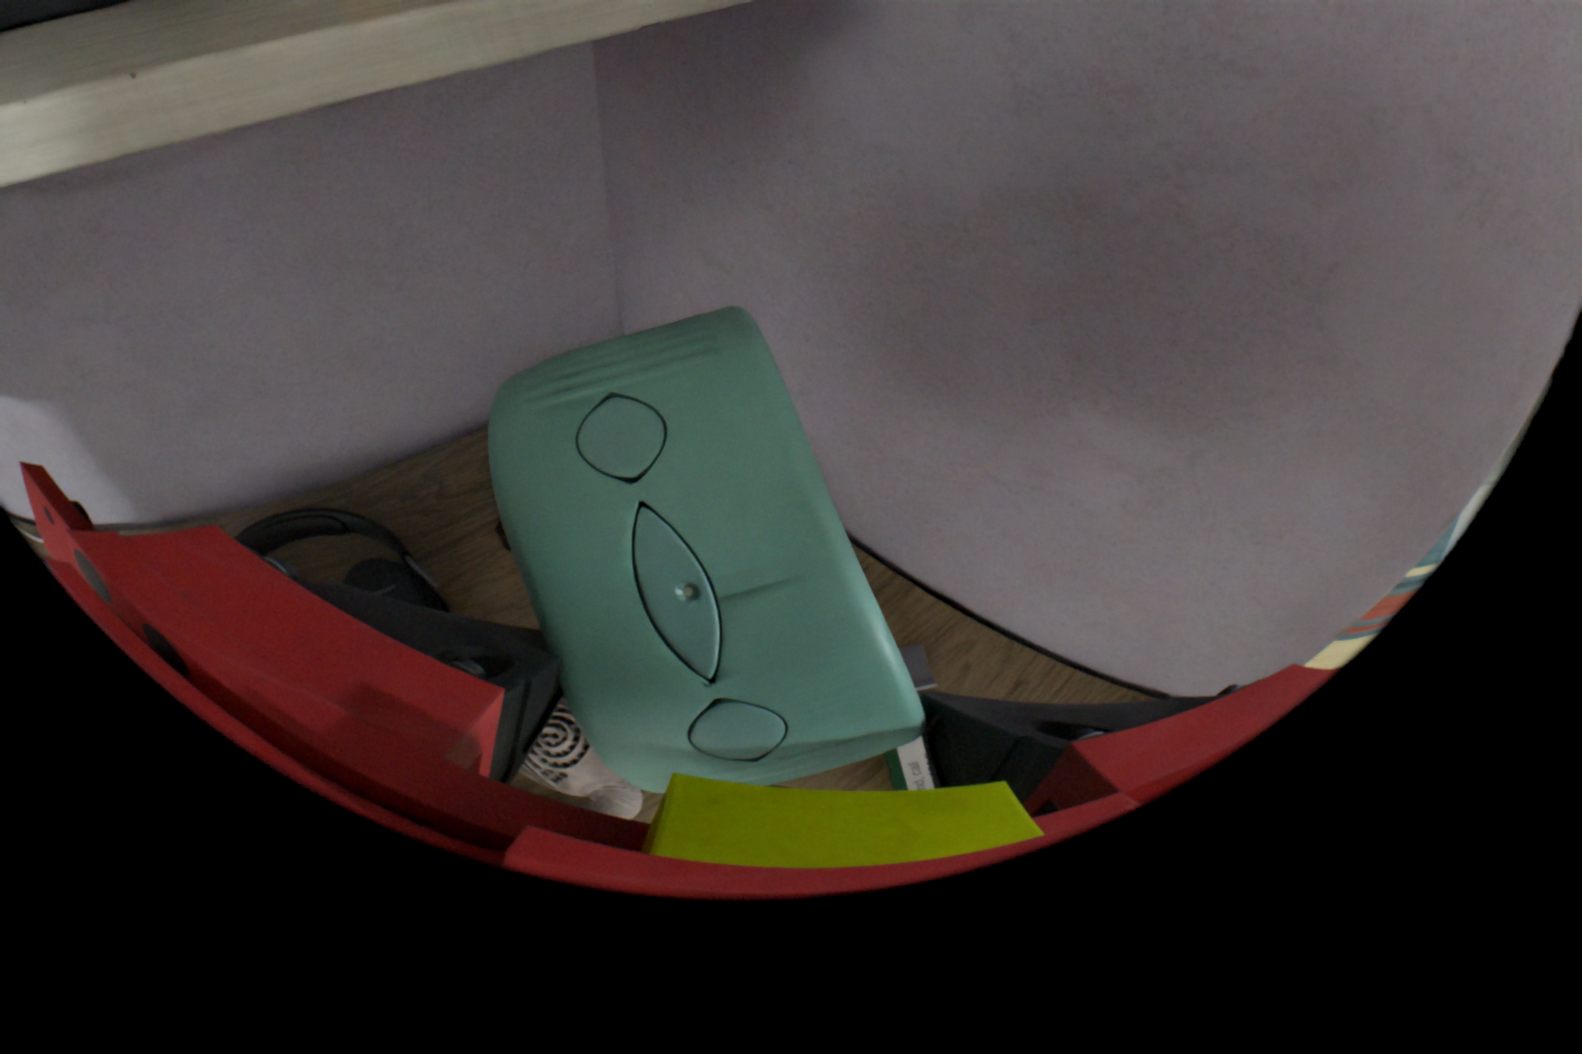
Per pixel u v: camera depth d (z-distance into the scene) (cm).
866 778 18.4
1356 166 15.6
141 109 10.7
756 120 37.7
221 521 30.0
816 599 7.6
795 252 37.3
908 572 34.7
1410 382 12.9
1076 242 24.4
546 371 11.3
